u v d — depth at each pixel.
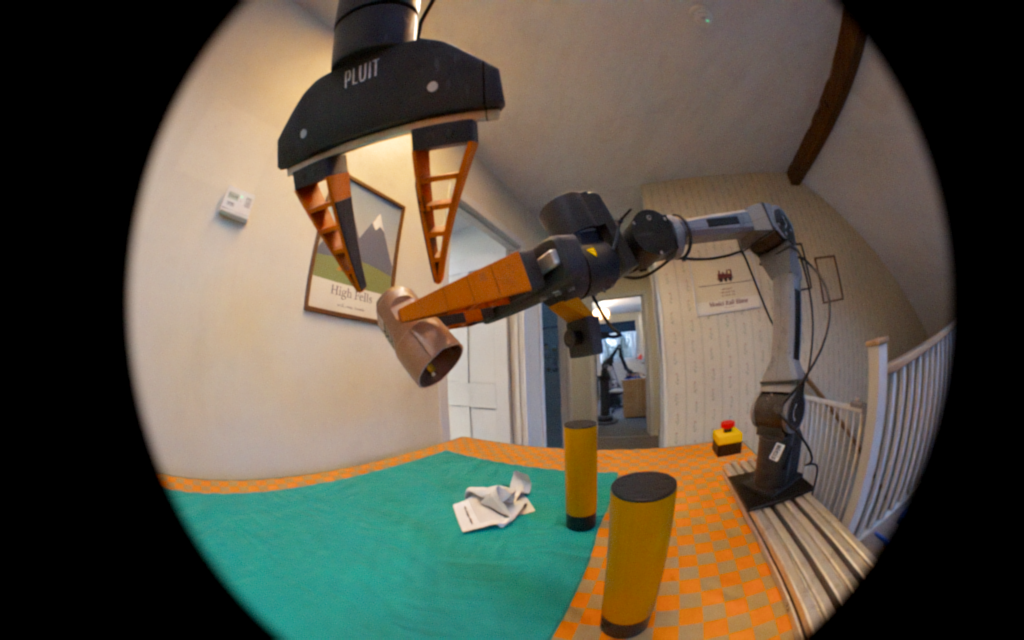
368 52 0.078
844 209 1.023
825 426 0.982
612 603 0.119
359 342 0.771
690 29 0.621
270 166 0.428
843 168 0.796
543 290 0.193
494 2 0.594
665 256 0.311
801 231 1.302
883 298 0.796
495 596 0.175
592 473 0.340
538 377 2.128
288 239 0.529
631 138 1.432
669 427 1.547
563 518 0.359
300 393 0.527
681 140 1.382
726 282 1.547
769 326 1.365
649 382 3.550
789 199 1.363
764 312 1.396
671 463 0.531
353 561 0.170
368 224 0.834
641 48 0.800
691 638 0.070
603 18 0.672
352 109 0.094
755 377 1.356
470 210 1.508
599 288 0.277
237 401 0.318
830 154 0.838
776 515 0.184
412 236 1.057
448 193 1.293
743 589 0.101
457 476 0.540
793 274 0.293
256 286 0.426
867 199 0.712
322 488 0.323
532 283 0.174
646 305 3.716
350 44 0.066
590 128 1.375
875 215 0.698
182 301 0.177
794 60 0.480
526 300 0.213
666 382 1.712
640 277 0.344
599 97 1.138
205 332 0.251
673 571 0.182
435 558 0.232
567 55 0.888
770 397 0.281
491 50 0.841
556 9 0.644
